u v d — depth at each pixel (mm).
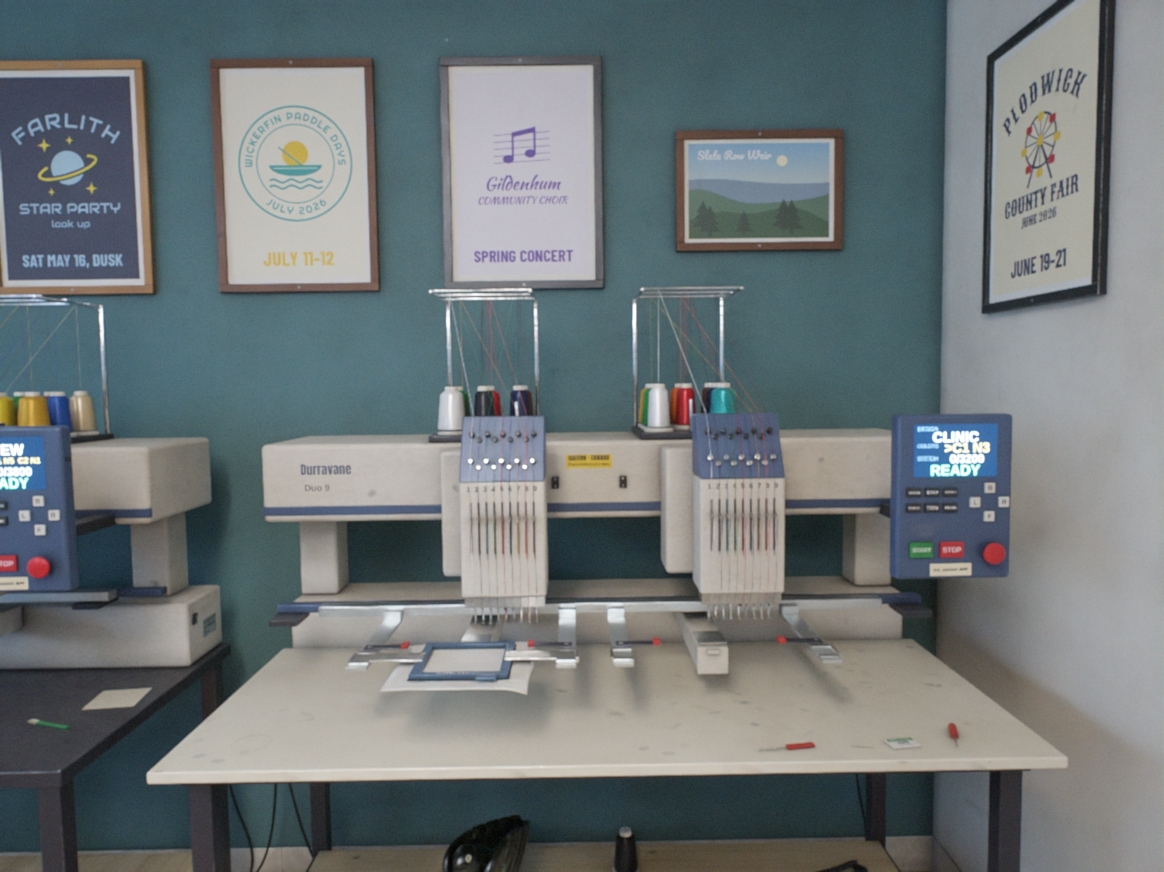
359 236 2091
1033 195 1684
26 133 2066
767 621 1873
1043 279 1652
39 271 2090
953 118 2048
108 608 1856
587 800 2208
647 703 1516
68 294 2093
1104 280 1466
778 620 1873
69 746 1464
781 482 1498
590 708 1496
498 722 1440
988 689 1911
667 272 2113
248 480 2140
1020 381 1756
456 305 2113
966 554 1424
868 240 2112
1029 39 1691
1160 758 1348
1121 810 1447
